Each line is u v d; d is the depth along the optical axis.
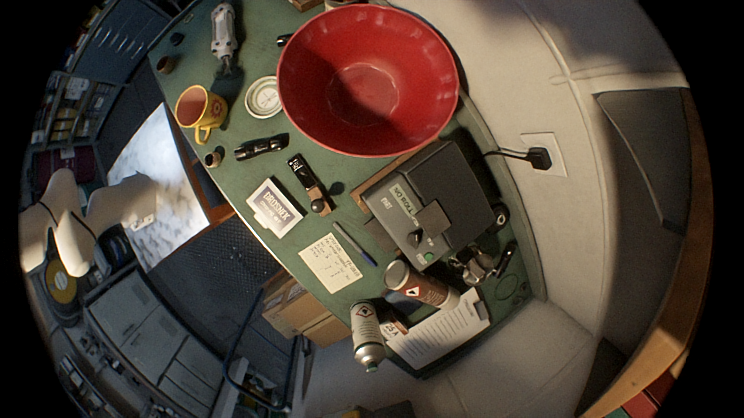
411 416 0.513
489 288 0.594
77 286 0.464
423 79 0.372
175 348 1.164
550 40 0.135
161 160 0.449
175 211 0.493
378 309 0.562
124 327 0.791
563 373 0.335
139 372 0.679
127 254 1.140
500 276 0.556
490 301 0.610
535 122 0.274
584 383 0.253
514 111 0.304
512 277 0.598
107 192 0.276
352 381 0.837
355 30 0.316
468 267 0.515
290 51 0.273
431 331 0.602
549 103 0.218
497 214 0.500
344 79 0.412
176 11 0.760
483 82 0.321
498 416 0.370
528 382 0.400
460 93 0.381
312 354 1.178
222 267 1.425
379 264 0.529
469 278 0.534
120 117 0.948
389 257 0.527
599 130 0.157
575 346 0.368
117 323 0.742
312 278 0.520
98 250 0.761
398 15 0.268
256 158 0.438
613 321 0.240
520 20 0.150
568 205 0.305
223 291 1.473
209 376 1.274
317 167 0.459
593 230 0.258
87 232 0.193
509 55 0.219
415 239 0.409
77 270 0.148
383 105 0.435
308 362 1.127
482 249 0.489
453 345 0.635
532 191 0.403
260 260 1.444
